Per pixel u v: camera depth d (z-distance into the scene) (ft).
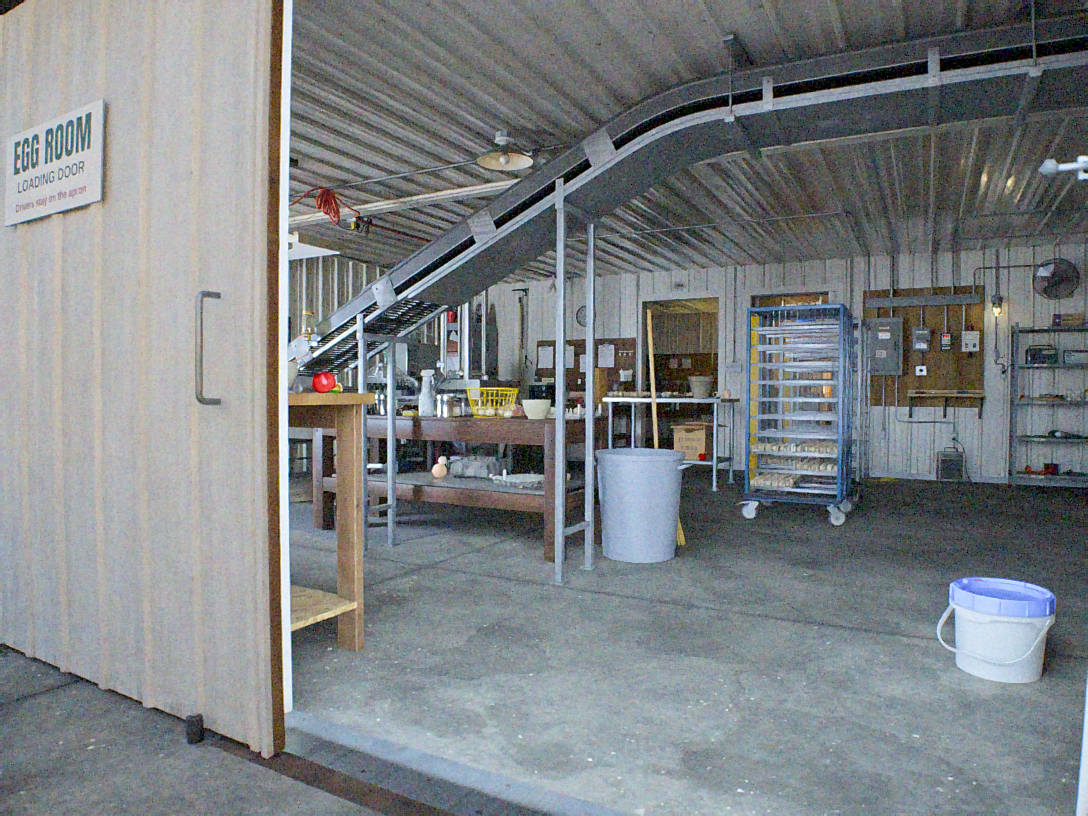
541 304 31.729
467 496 13.230
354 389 21.024
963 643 7.375
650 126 11.176
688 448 22.633
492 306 33.043
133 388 6.304
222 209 5.659
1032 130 12.787
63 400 6.909
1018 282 23.055
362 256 25.999
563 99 11.742
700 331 43.132
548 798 5.072
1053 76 7.991
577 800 5.048
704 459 22.175
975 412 23.775
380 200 18.112
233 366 5.621
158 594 6.197
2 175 7.502
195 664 5.883
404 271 12.359
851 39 9.535
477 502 13.126
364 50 10.026
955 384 23.948
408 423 13.847
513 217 12.458
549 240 12.248
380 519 16.426
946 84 8.363
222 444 5.709
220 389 5.707
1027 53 8.798
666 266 27.934
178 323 5.961
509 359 32.662
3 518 7.612
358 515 7.975
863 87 8.774
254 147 5.422
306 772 5.374
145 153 6.136
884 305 24.760
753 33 9.463
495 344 32.653
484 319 24.834
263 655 5.445
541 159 14.905
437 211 19.587
